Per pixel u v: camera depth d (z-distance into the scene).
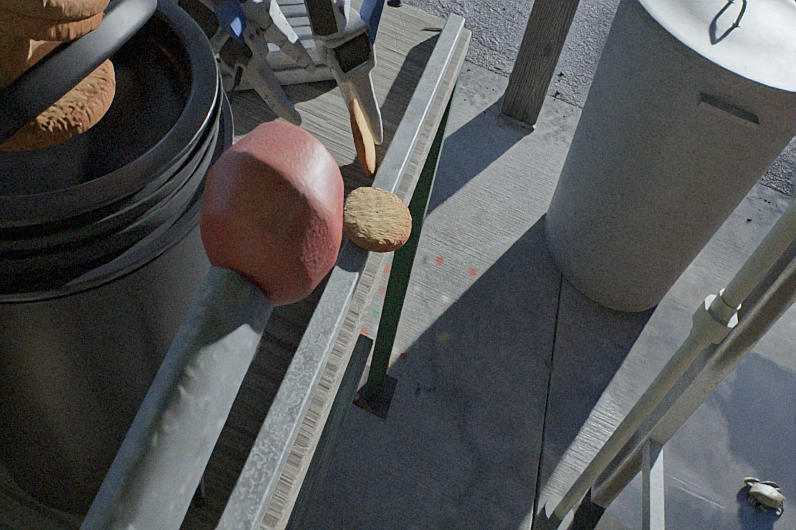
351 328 0.508
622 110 1.396
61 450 0.325
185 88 0.310
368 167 0.591
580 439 1.435
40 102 0.228
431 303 1.597
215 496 0.406
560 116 2.250
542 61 1.999
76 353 0.275
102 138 0.277
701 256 1.922
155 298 0.285
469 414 1.418
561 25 1.908
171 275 0.286
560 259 1.741
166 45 0.325
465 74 2.299
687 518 1.363
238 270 0.129
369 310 1.544
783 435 1.554
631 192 1.454
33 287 0.238
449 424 1.393
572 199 1.639
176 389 0.115
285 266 0.129
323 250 0.135
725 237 2.004
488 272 1.703
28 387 0.284
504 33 2.548
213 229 0.130
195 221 0.278
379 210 0.550
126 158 0.273
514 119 2.159
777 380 1.664
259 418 0.445
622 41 1.371
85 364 0.282
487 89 2.265
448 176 1.920
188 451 0.113
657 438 1.142
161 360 0.315
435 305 1.595
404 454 1.328
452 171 1.939
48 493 0.363
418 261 1.677
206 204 0.133
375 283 0.552
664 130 1.324
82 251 0.244
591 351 1.603
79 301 0.255
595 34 2.702
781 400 1.623
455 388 1.454
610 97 1.430
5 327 0.254
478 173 1.958
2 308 0.246
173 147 0.259
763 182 2.244
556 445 1.413
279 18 0.550
